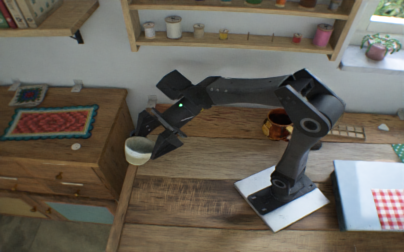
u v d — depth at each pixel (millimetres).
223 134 957
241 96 547
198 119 1003
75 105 932
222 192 803
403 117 1031
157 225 728
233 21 769
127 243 689
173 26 727
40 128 851
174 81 676
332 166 871
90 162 772
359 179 755
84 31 811
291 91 451
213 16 759
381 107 1043
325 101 479
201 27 735
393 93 974
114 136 947
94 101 947
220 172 851
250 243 698
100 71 953
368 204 700
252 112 1033
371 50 863
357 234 713
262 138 949
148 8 669
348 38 791
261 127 983
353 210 689
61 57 901
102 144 818
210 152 903
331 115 465
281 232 719
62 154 787
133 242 691
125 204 767
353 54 905
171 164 867
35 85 981
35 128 851
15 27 584
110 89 992
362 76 915
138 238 699
